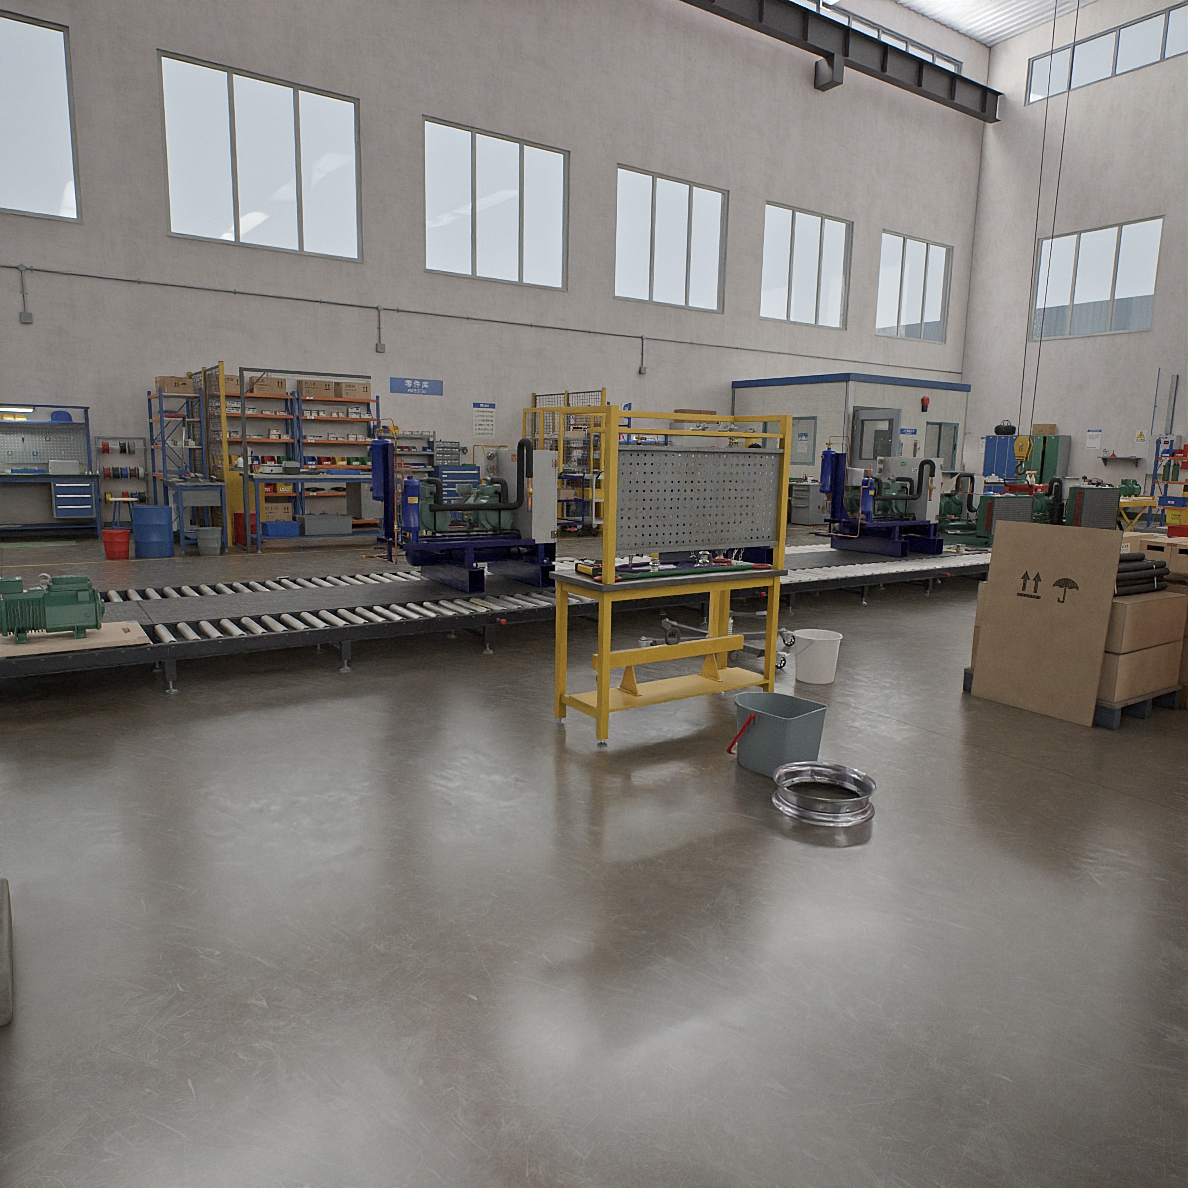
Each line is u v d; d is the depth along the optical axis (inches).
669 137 623.25
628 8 589.34
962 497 414.35
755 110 663.68
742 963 86.13
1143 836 117.17
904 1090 69.39
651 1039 74.75
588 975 83.62
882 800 127.45
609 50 585.89
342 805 121.58
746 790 130.10
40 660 160.63
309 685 181.15
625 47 592.43
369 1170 60.65
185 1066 70.33
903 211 774.59
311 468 515.19
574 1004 79.22
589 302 605.92
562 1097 67.86
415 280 533.94
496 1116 65.79
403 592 235.13
